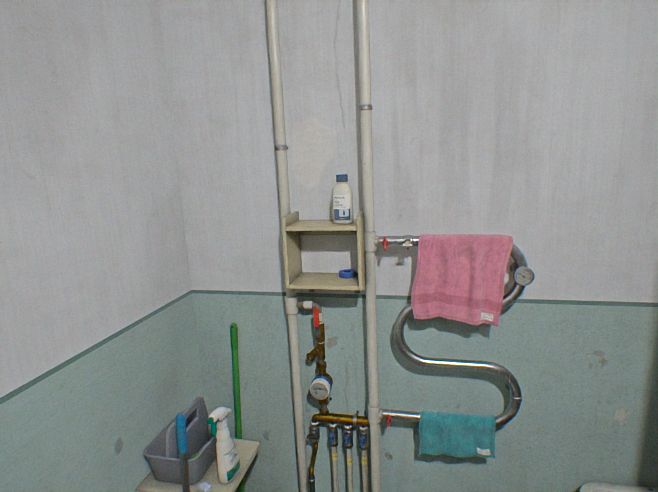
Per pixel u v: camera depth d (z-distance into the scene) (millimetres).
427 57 1220
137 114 1272
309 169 1369
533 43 1152
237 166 1424
